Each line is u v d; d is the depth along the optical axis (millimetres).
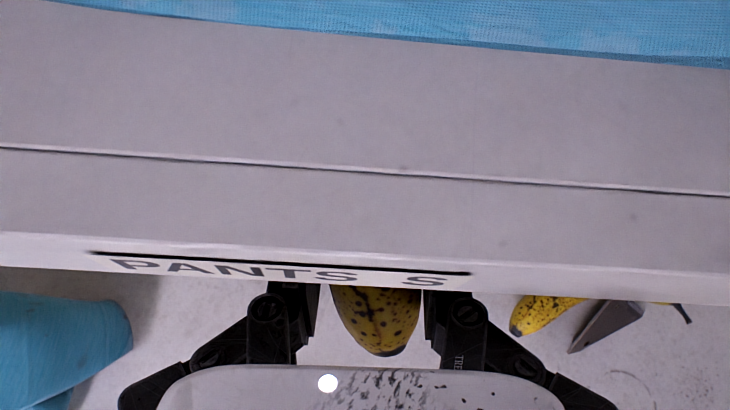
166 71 117
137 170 110
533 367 149
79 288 505
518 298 534
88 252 116
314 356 503
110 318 472
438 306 168
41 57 116
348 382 128
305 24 117
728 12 116
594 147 120
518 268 112
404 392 126
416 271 121
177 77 117
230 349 159
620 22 118
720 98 126
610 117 122
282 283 177
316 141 115
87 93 114
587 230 114
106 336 463
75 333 433
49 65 115
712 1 116
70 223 106
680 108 124
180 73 117
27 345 400
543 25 118
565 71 125
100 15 120
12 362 392
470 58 124
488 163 116
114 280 510
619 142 120
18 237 105
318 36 123
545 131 120
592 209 115
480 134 118
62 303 437
